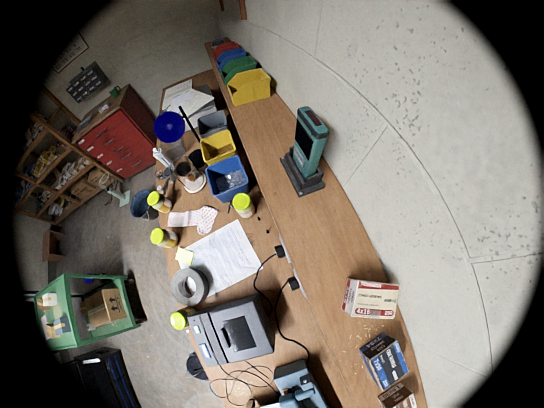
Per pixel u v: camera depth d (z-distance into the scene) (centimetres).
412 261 23.2
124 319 98.5
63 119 82.1
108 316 82.0
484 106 6.6
